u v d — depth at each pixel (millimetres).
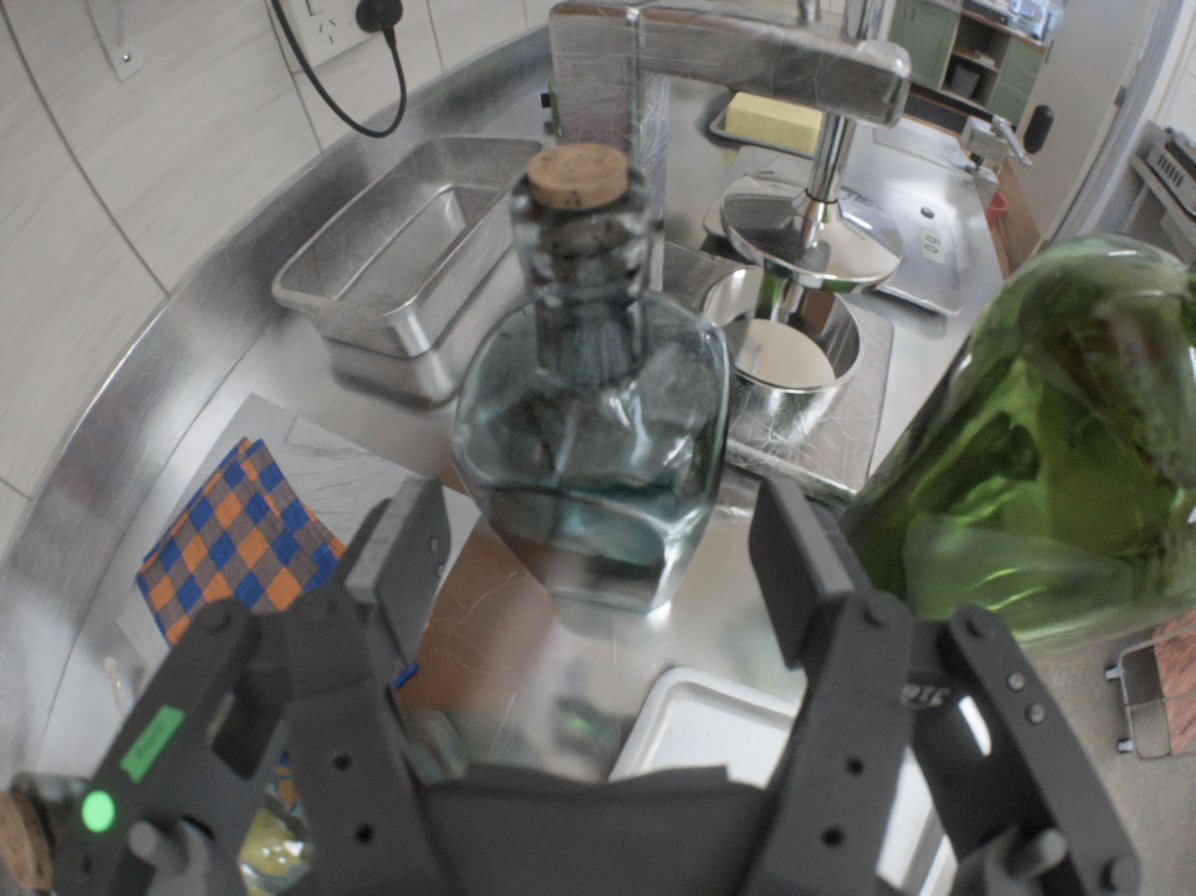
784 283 329
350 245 405
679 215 446
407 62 442
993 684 51
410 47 433
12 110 101
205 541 285
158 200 261
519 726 232
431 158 460
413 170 445
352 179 434
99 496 264
